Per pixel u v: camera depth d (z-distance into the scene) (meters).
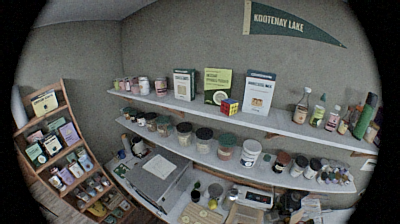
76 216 0.766
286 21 0.373
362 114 0.207
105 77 0.936
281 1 0.333
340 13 0.164
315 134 0.342
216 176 1.036
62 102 0.552
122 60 1.057
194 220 0.642
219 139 0.659
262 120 0.466
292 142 0.595
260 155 0.701
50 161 0.373
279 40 0.438
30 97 0.284
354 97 0.280
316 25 0.293
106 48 0.850
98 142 0.967
